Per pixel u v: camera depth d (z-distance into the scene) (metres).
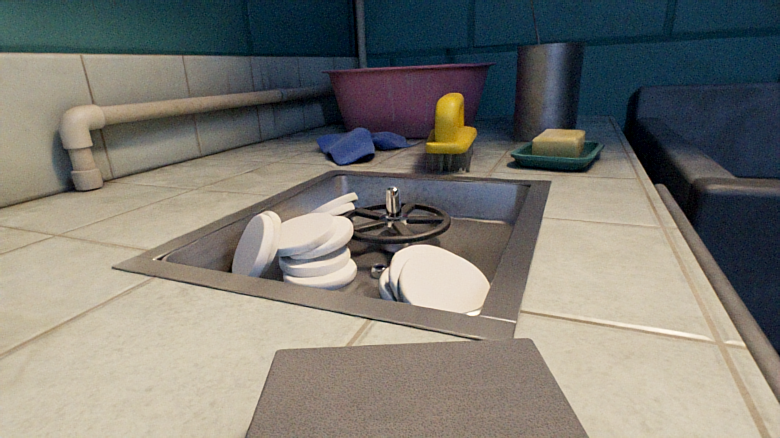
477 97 0.785
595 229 0.315
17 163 0.456
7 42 0.448
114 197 0.468
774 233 0.401
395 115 0.735
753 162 0.849
